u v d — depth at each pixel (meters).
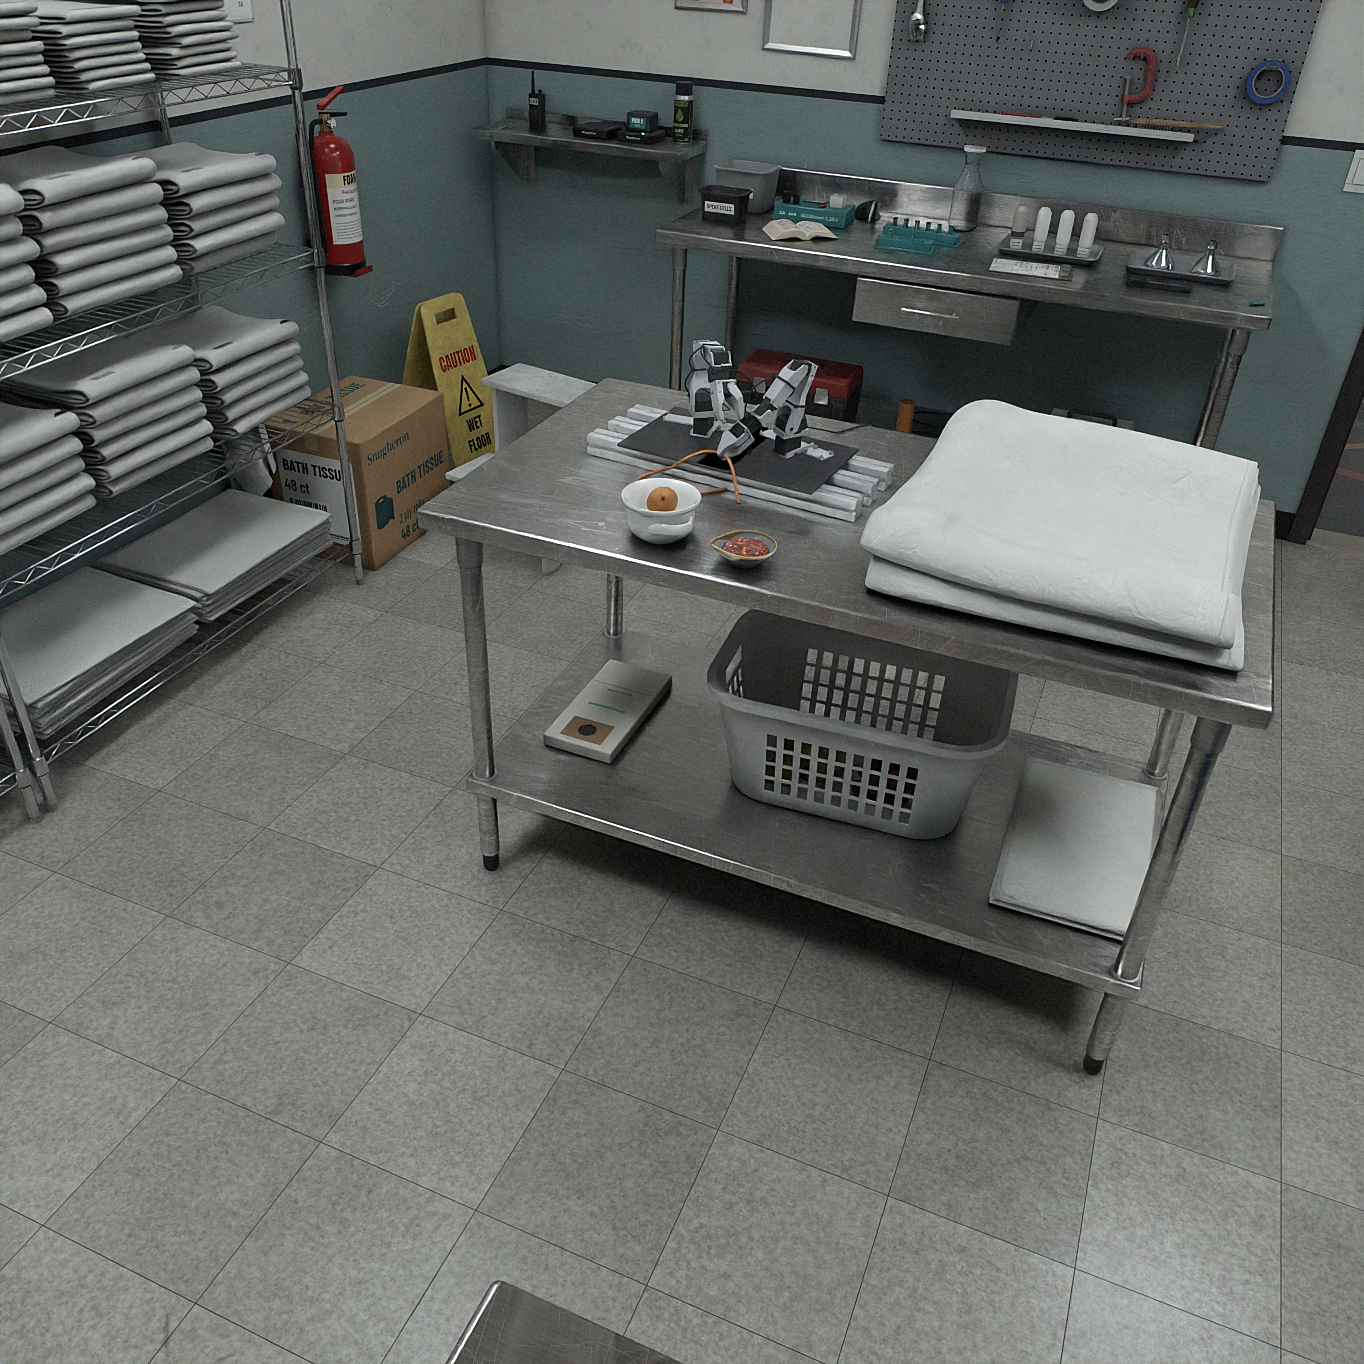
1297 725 3.170
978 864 2.287
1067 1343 1.794
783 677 2.590
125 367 2.713
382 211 4.008
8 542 2.502
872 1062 2.211
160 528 3.326
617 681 2.709
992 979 2.390
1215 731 1.750
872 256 3.535
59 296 2.500
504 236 4.679
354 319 4.013
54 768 2.835
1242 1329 1.821
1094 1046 2.160
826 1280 1.862
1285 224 3.626
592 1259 1.877
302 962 2.362
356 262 3.686
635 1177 1.998
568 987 2.334
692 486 2.018
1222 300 3.278
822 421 2.485
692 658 2.856
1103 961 2.090
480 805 2.488
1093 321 3.982
